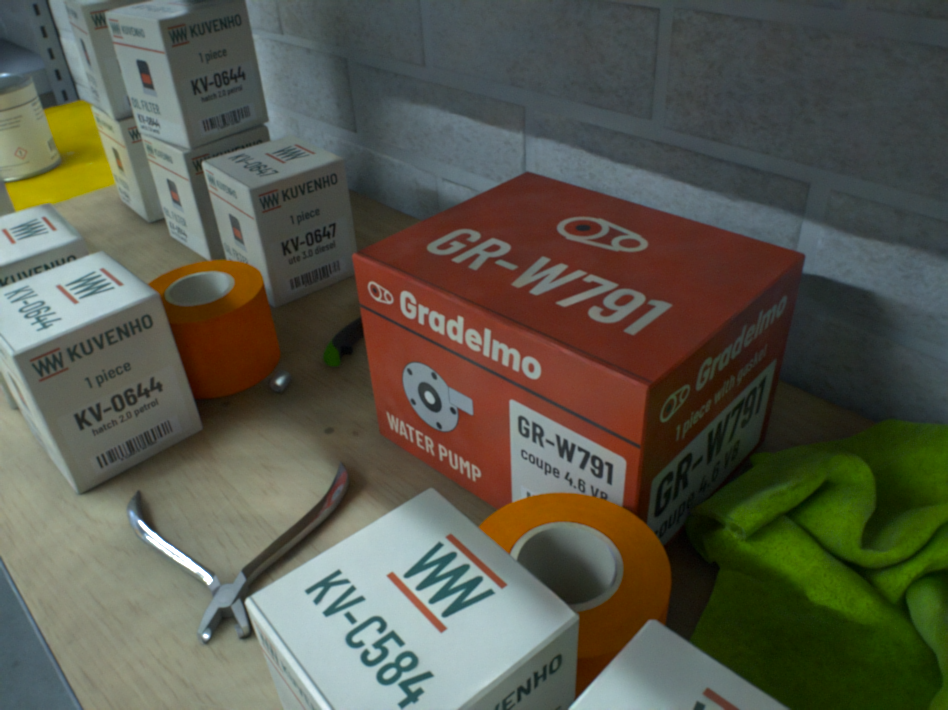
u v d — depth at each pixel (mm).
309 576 246
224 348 516
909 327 449
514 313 361
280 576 404
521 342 353
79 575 410
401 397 453
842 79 417
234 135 672
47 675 1456
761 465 433
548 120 590
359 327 580
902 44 388
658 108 516
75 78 1414
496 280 388
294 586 243
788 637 357
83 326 422
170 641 374
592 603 305
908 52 387
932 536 358
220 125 661
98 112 763
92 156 1135
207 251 698
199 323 499
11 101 1021
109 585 404
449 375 407
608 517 343
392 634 227
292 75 839
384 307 421
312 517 425
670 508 385
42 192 1027
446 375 409
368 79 739
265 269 610
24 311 436
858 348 480
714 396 371
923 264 427
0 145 1037
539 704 238
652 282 379
